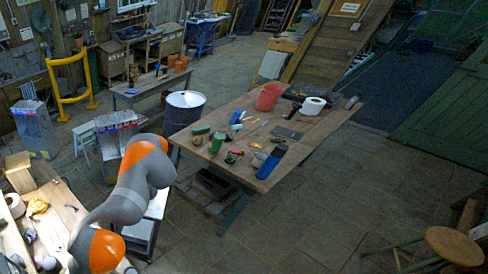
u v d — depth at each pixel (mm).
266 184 1289
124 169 658
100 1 3658
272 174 1336
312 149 1433
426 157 2135
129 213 579
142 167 646
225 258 1779
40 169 1602
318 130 1559
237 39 5829
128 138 2355
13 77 3373
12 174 1279
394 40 3588
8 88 3362
